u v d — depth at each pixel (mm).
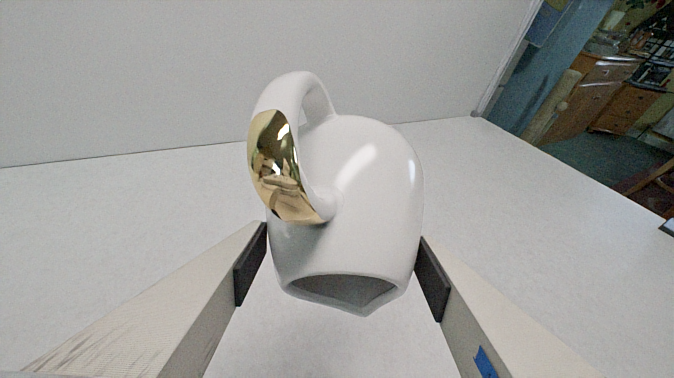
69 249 307
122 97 401
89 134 410
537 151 737
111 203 367
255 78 476
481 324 65
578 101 2449
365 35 524
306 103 95
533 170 645
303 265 83
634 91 2954
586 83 2317
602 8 1644
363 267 80
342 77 559
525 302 351
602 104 2798
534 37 1412
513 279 377
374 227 83
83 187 381
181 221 363
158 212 368
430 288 92
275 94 62
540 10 1305
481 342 64
